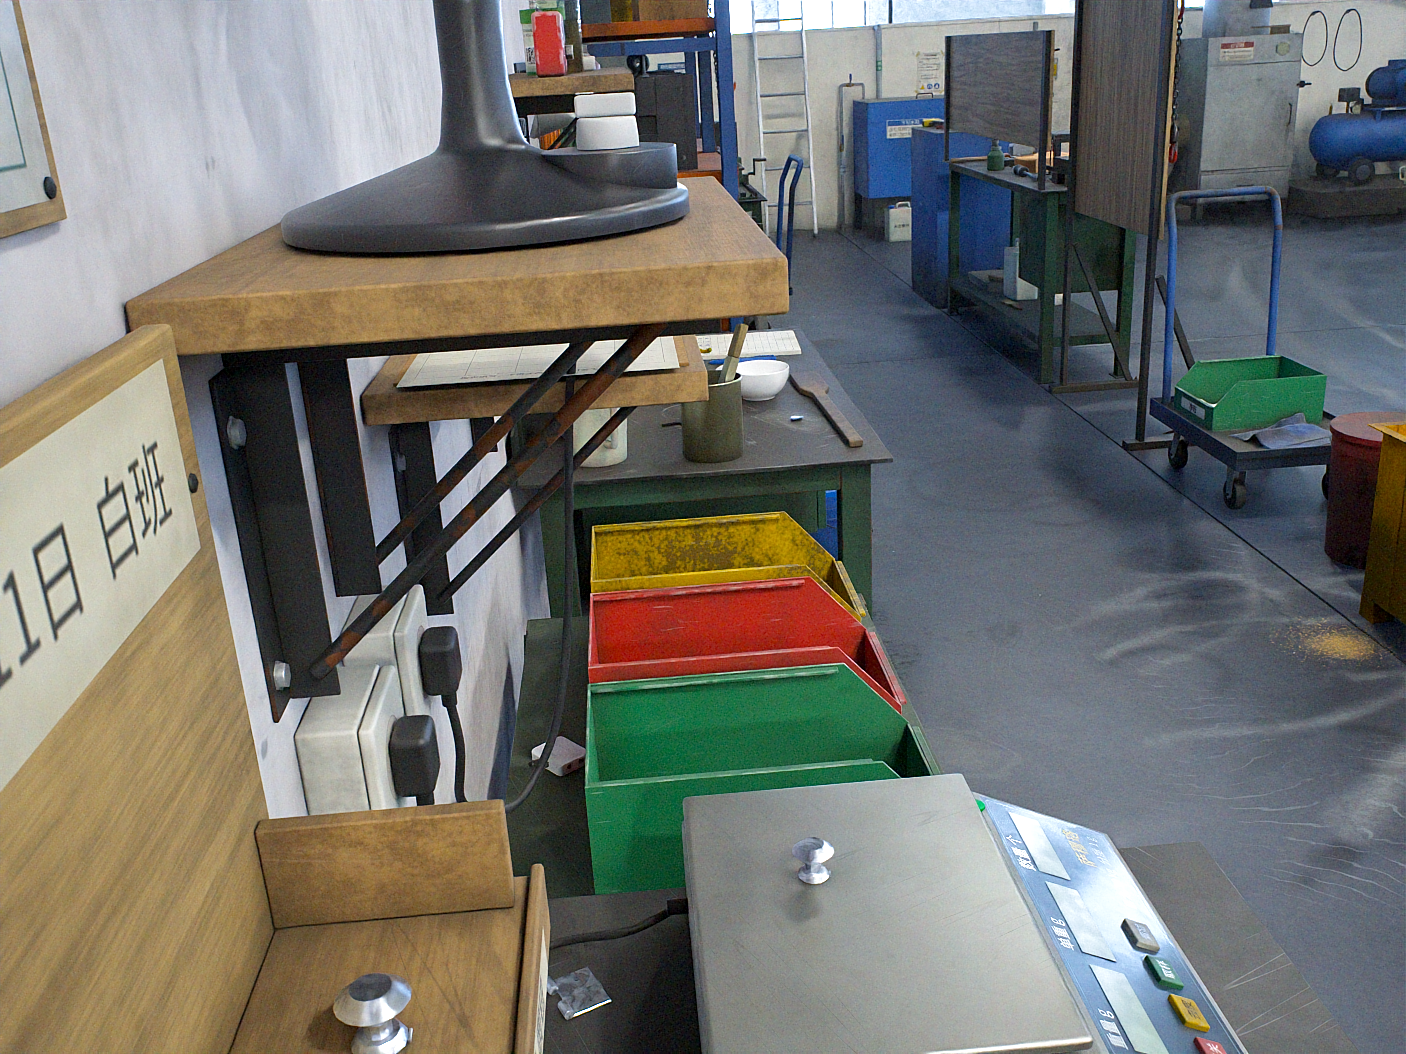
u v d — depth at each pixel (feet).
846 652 5.198
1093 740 9.199
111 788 1.334
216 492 2.041
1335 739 9.030
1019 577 12.012
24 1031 1.119
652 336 2.134
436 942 1.792
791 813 3.186
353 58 3.421
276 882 1.811
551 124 10.109
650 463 6.921
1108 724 9.398
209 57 2.177
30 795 1.162
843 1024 2.493
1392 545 10.290
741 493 6.892
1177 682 9.936
